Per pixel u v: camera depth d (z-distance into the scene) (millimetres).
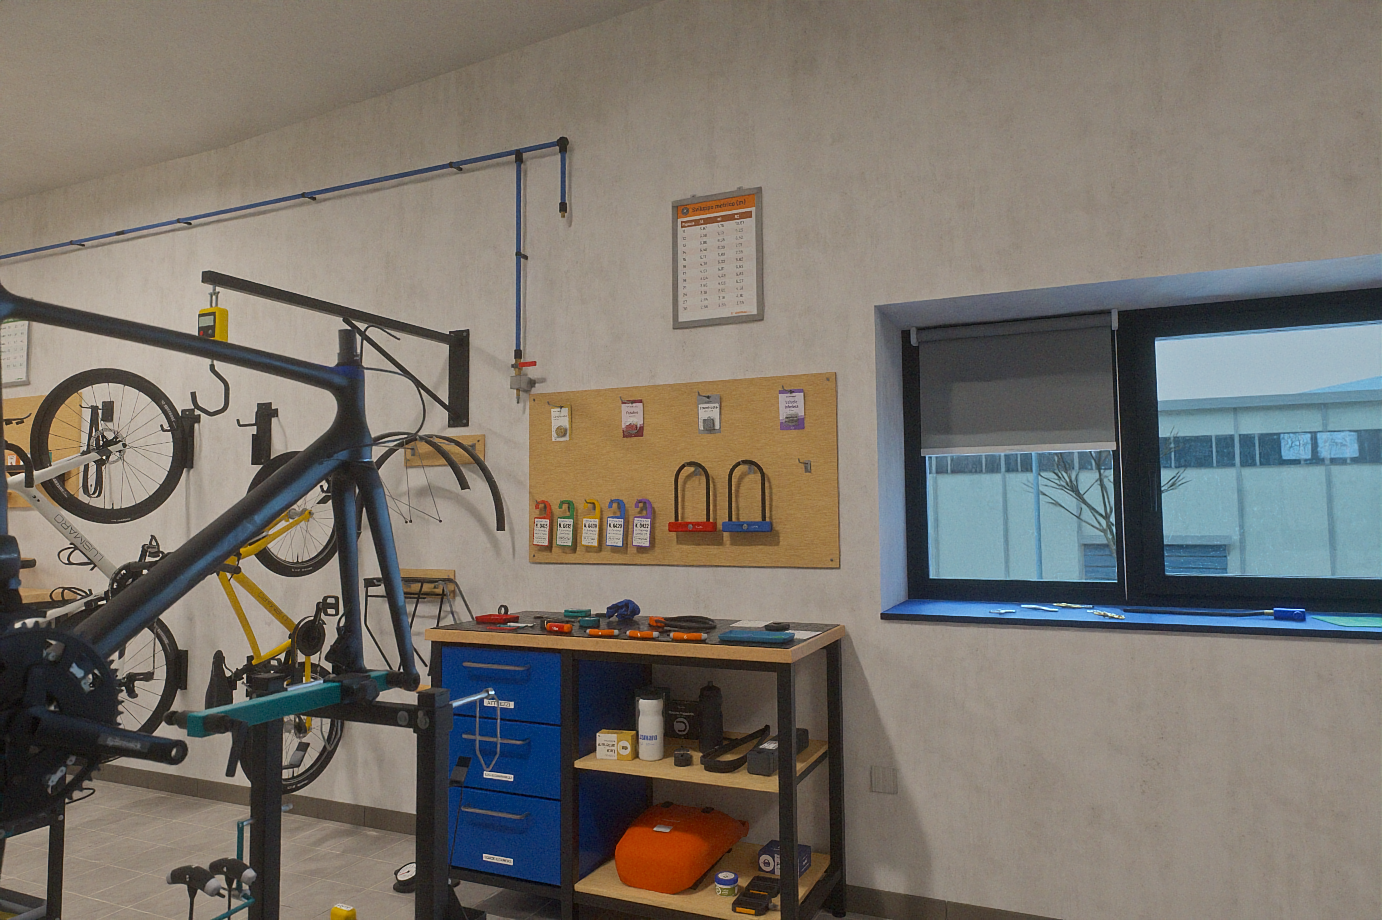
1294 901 2368
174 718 1208
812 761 2684
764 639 2485
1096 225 2659
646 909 2531
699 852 2597
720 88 3188
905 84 2917
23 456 3360
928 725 2773
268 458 3978
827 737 2899
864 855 2830
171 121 3953
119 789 4168
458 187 3644
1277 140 2482
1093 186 2668
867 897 2809
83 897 2989
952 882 2718
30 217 4820
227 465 4097
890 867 2795
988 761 2696
